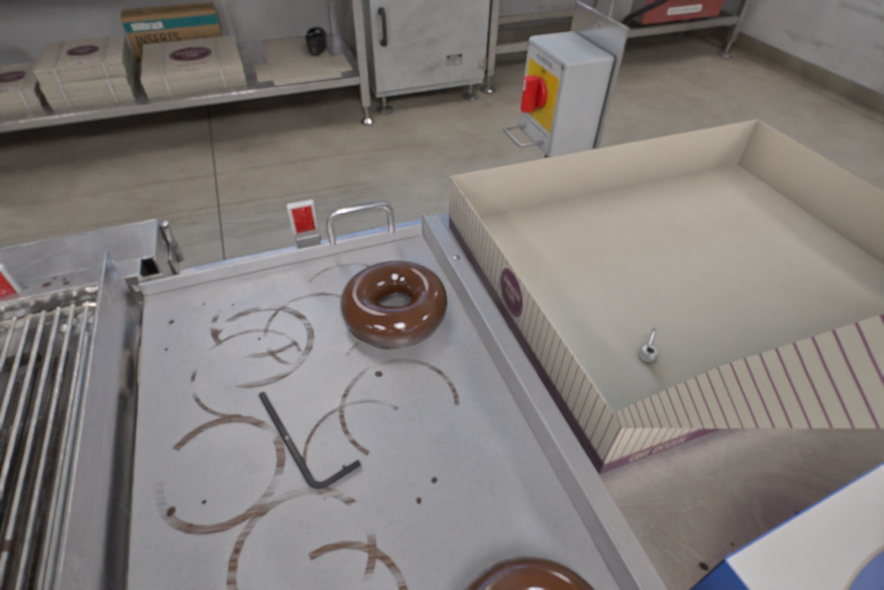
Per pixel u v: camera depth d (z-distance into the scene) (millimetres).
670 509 355
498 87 2964
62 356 404
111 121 2590
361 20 2281
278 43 2747
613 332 467
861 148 2511
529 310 420
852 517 278
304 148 2426
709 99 2891
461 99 2840
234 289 475
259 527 323
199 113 2669
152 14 2441
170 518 325
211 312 454
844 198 565
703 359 446
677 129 2624
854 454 387
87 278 450
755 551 265
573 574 281
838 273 530
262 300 466
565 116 862
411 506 334
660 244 559
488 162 2361
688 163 650
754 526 348
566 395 391
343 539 318
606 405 338
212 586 299
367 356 422
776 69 3195
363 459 357
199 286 478
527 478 349
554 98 851
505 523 327
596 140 920
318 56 2622
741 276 524
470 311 446
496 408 388
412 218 2042
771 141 630
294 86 2368
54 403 374
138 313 465
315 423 376
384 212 2068
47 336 485
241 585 299
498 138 2526
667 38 3610
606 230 576
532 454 361
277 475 347
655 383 427
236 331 439
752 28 3298
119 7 2558
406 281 452
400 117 2672
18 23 2461
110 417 351
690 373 435
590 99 857
